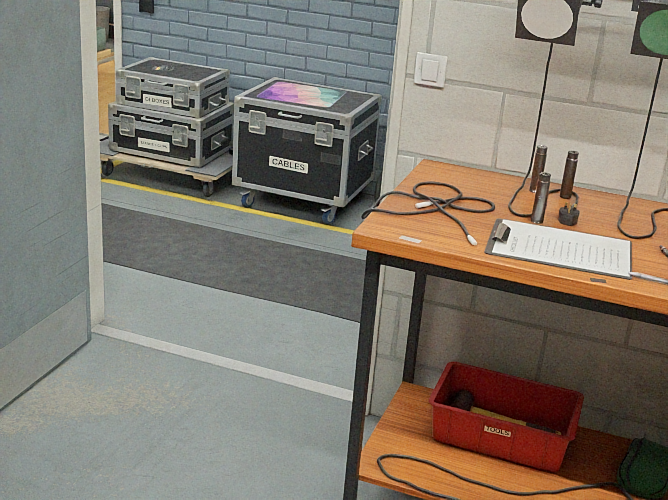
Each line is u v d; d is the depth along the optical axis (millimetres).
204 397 3093
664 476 2476
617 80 2426
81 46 3025
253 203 4718
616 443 2675
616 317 2660
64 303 3145
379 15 4587
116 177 4914
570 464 2567
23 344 2965
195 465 2763
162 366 3250
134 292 3740
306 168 4427
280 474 2754
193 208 4598
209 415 3002
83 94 3091
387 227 2184
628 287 1978
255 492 2671
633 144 2470
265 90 4567
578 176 2552
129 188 4782
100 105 6107
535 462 2529
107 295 3700
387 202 2333
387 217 2241
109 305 3626
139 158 4774
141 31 5078
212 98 4703
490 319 2799
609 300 1984
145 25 5054
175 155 4702
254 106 4406
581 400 2627
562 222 2280
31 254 2910
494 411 2760
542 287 2027
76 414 2953
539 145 2446
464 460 2549
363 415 2363
